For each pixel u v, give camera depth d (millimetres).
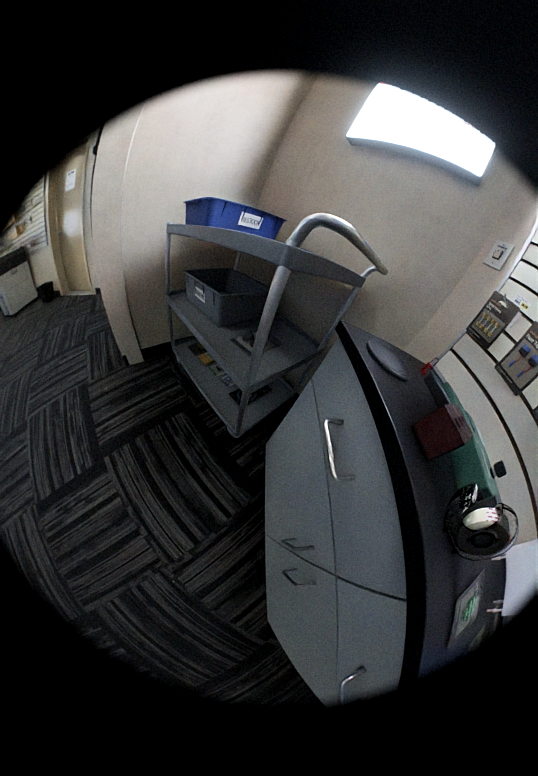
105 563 204
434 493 115
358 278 414
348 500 203
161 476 590
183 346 933
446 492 120
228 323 620
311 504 293
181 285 752
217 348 529
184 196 357
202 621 210
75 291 1018
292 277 719
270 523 500
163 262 576
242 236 226
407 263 390
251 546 535
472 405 270
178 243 547
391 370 228
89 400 595
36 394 357
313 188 394
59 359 572
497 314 161
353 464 218
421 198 209
